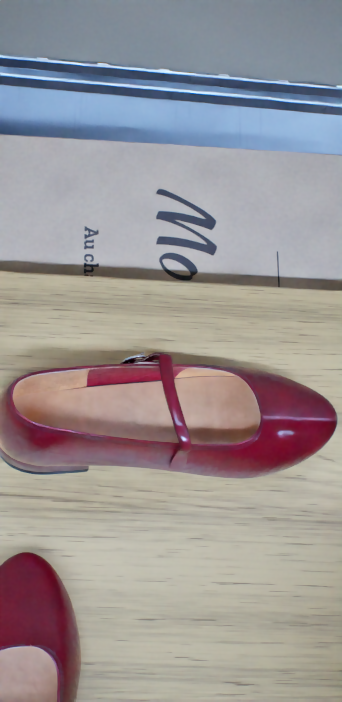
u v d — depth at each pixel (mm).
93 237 938
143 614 772
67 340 831
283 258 954
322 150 1578
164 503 800
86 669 755
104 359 830
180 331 845
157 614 773
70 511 789
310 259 957
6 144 956
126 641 764
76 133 1536
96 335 835
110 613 769
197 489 806
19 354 823
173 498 802
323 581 796
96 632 764
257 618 781
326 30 937
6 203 937
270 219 965
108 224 944
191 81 1020
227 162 978
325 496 817
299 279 950
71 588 771
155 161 969
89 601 770
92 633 763
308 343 856
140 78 1034
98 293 847
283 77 1001
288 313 862
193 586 783
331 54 968
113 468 803
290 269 952
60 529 784
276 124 1582
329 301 870
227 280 941
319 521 810
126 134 1545
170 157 972
